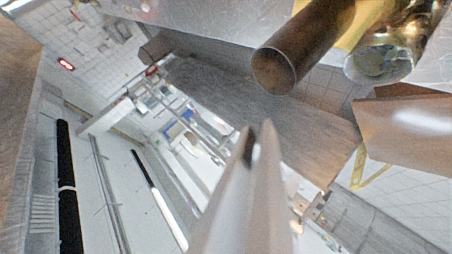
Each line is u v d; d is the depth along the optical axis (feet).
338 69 4.129
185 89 7.954
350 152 4.070
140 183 12.158
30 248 3.563
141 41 13.833
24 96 4.329
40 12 9.490
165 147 17.799
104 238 6.271
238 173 0.235
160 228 9.615
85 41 11.442
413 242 6.859
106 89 13.873
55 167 5.279
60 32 10.422
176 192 14.271
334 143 4.314
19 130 2.777
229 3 1.489
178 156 16.890
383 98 2.634
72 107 12.136
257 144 4.992
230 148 12.308
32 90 3.919
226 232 0.171
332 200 8.540
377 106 2.735
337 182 8.945
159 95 10.366
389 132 2.931
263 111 5.672
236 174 0.228
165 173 15.801
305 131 4.763
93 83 13.021
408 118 2.518
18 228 1.628
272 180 0.171
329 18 0.783
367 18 0.868
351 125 4.448
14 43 7.457
